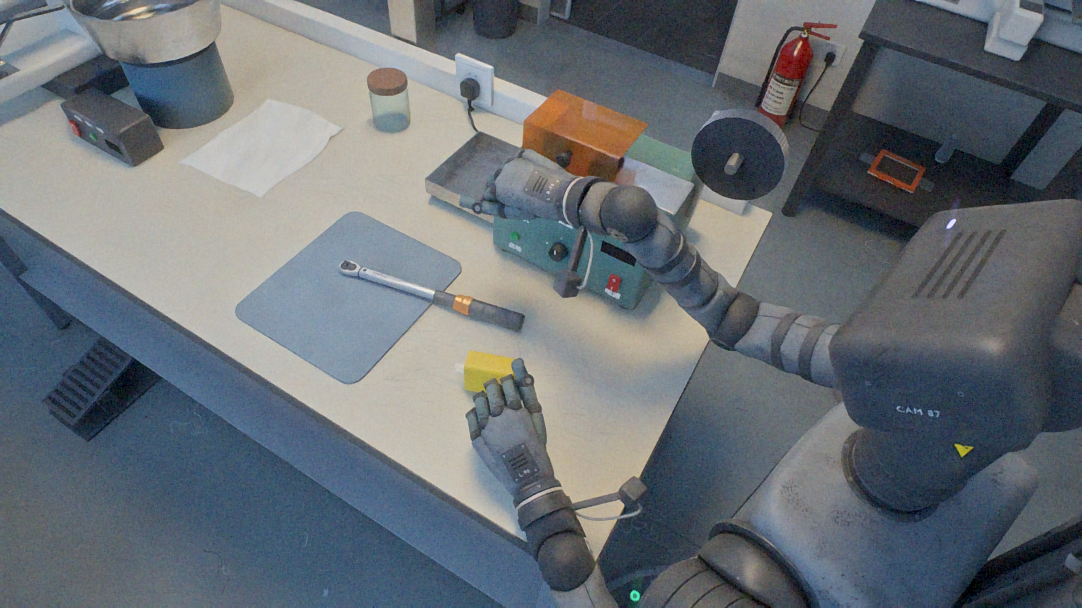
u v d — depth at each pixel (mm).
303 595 1389
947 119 2433
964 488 489
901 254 408
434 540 1254
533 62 2877
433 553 1238
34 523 1438
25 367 1695
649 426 846
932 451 425
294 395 836
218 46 1366
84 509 1468
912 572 445
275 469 1569
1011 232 370
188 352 1489
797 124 2715
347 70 1339
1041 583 392
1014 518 482
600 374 893
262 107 1234
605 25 3153
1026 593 404
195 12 1026
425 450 801
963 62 1689
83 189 1055
